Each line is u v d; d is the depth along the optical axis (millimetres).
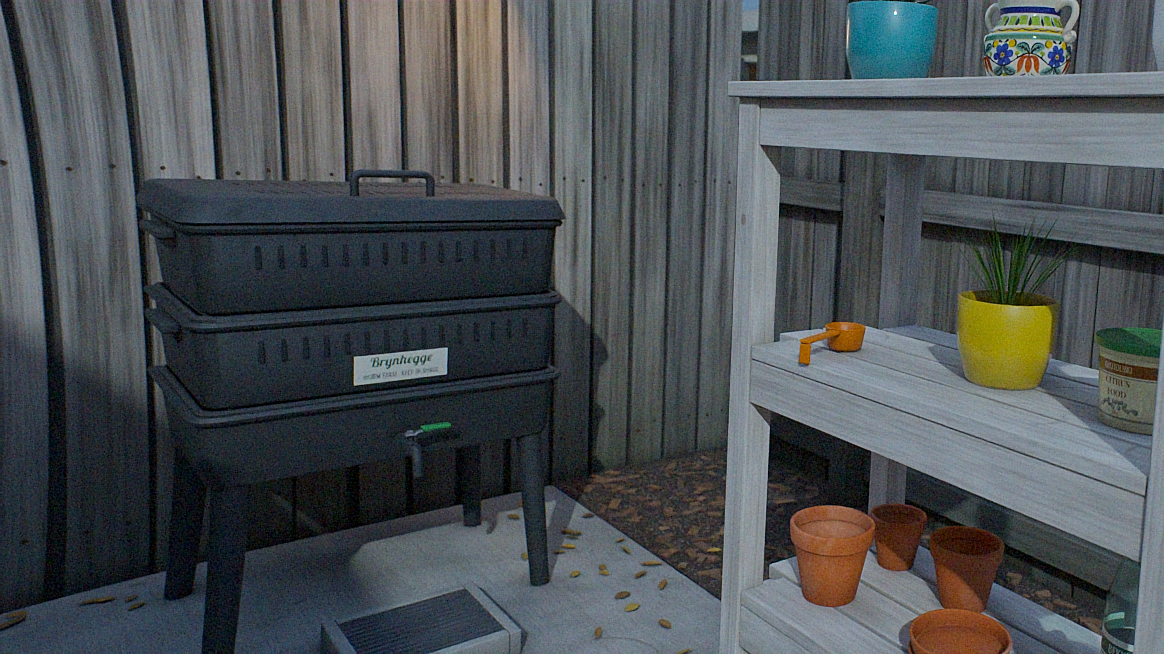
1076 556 1958
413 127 2162
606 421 2585
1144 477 793
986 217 2080
